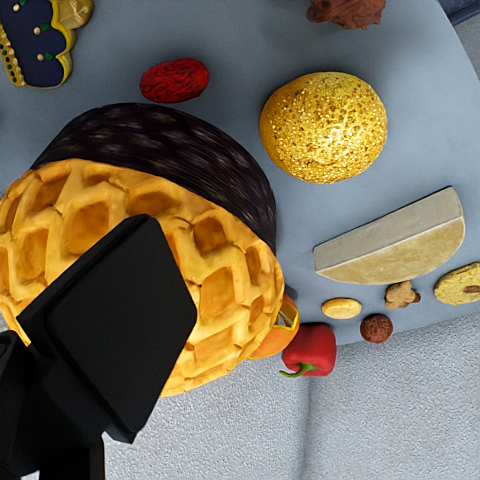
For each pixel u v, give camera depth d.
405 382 0.447
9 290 0.150
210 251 0.162
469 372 0.376
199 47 0.163
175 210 0.153
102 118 0.186
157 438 0.350
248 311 0.177
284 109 0.164
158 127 0.183
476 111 0.163
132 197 0.151
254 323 0.196
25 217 0.141
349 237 0.275
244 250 0.172
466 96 0.157
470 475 0.284
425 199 0.230
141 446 0.331
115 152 0.164
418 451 0.368
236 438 0.427
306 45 0.155
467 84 0.150
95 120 0.186
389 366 0.483
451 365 0.404
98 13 0.145
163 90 0.161
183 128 0.191
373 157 0.177
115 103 0.199
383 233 0.249
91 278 0.051
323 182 0.194
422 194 0.230
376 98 0.158
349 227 0.276
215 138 0.201
